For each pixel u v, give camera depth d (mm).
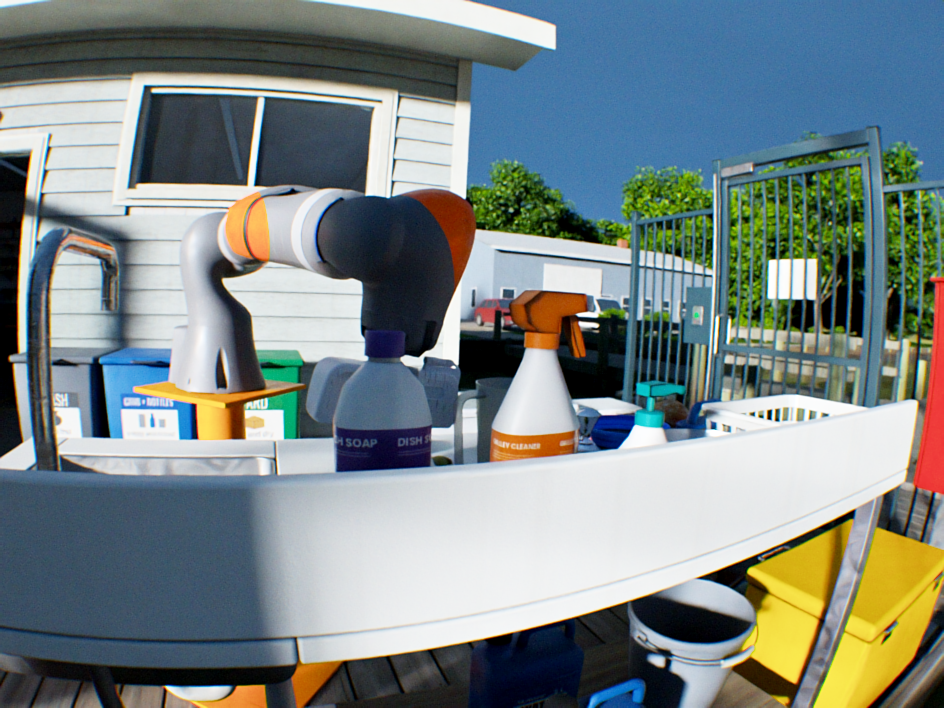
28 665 340
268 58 2799
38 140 2239
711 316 3104
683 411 1082
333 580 338
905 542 1178
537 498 397
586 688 1018
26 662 339
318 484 330
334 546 337
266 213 754
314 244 648
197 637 299
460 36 2964
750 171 2738
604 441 934
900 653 965
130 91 2463
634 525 442
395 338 418
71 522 261
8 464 538
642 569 454
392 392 416
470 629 385
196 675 423
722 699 924
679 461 457
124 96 2457
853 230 24905
